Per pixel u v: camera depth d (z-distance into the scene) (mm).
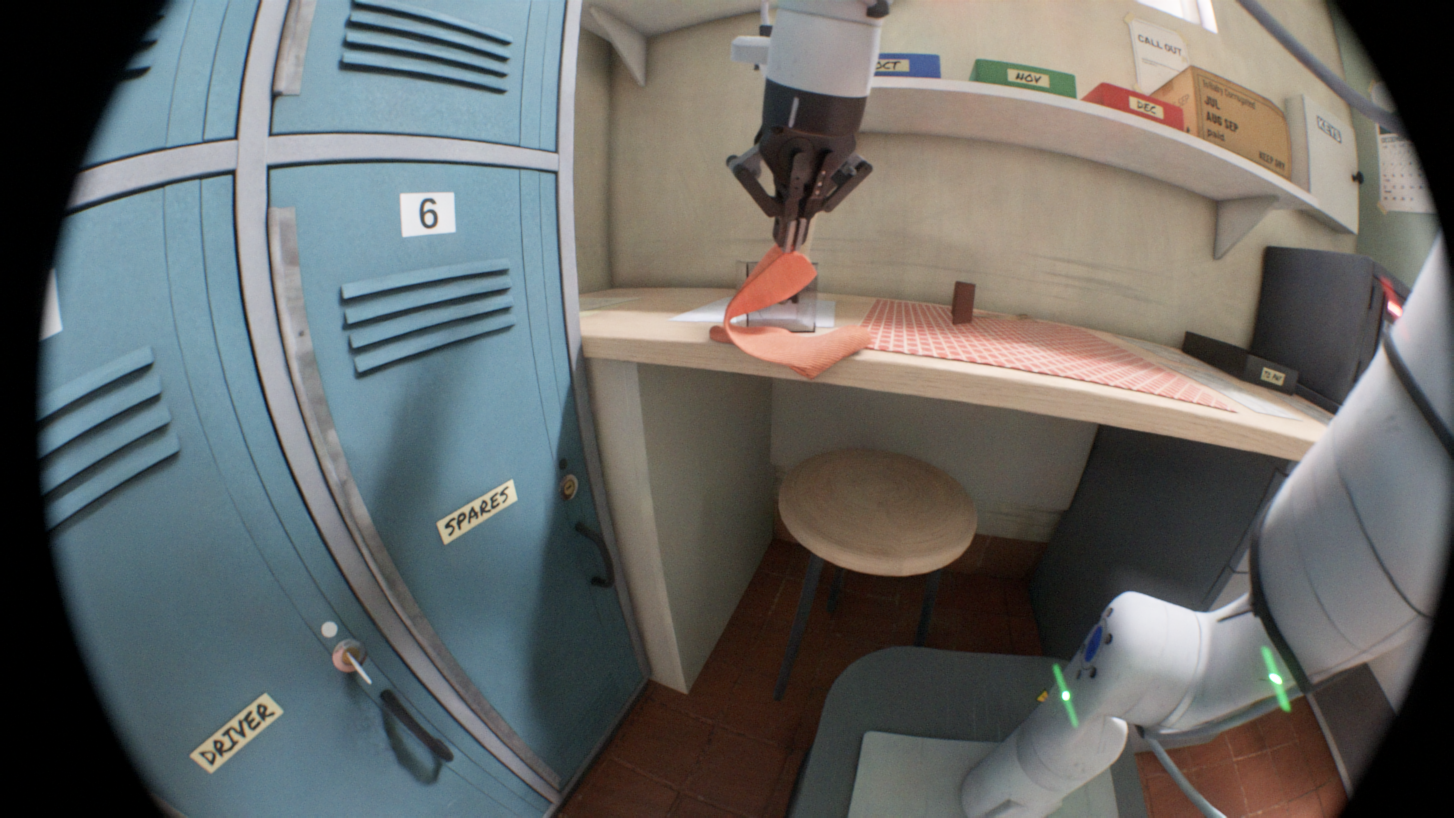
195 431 88
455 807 240
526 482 383
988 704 400
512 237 317
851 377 341
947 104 506
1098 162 555
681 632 650
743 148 831
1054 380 290
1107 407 262
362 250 187
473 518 317
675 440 553
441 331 268
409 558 251
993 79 421
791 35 179
